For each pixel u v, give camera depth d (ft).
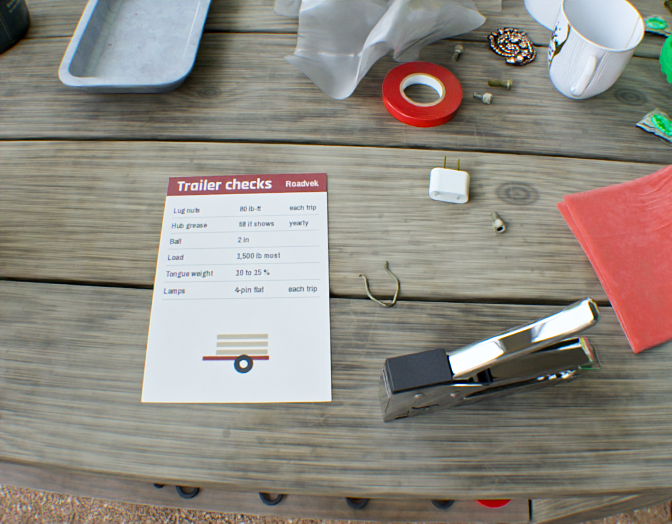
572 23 1.799
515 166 1.721
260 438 1.338
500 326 1.474
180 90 1.870
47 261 1.562
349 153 1.740
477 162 1.726
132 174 1.705
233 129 1.786
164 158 1.733
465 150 1.772
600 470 1.291
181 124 1.798
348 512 2.875
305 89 1.867
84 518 3.761
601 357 1.430
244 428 1.349
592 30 1.810
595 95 1.793
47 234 1.605
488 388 1.347
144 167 1.717
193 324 1.472
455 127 1.792
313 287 1.523
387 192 1.672
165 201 1.658
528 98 1.857
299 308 1.495
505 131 1.786
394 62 1.930
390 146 1.776
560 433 1.338
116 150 1.750
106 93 1.869
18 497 3.808
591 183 1.693
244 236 1.597
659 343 1.440
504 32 1.992
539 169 1.716
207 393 1.385
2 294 1.512
